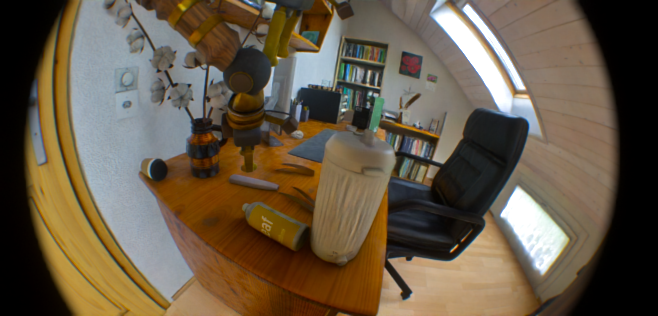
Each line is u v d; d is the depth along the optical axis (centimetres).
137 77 29.9
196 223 29.1
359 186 21.8
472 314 53.1
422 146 220.1
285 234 27.9
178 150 54.9
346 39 211.5
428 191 92.5
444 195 73.9
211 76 60.8
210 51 16.6
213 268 39.2
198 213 31.8
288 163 60.8
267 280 23.0
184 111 53.5
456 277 86.5
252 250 27.5
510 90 112.5
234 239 28.7
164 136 47.2
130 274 28.5
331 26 165.7
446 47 151.5
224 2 36.1
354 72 215.7
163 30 32.1
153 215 45.0
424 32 168.9
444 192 75.1
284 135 93.3
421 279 90.1
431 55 196.0
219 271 38.0
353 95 249.9
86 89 14.3
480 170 55.3
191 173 44.7
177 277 54.6
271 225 29.0
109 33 14.7
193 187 39.2
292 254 28.7
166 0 9.3
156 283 41.1
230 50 17.8
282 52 29.2
